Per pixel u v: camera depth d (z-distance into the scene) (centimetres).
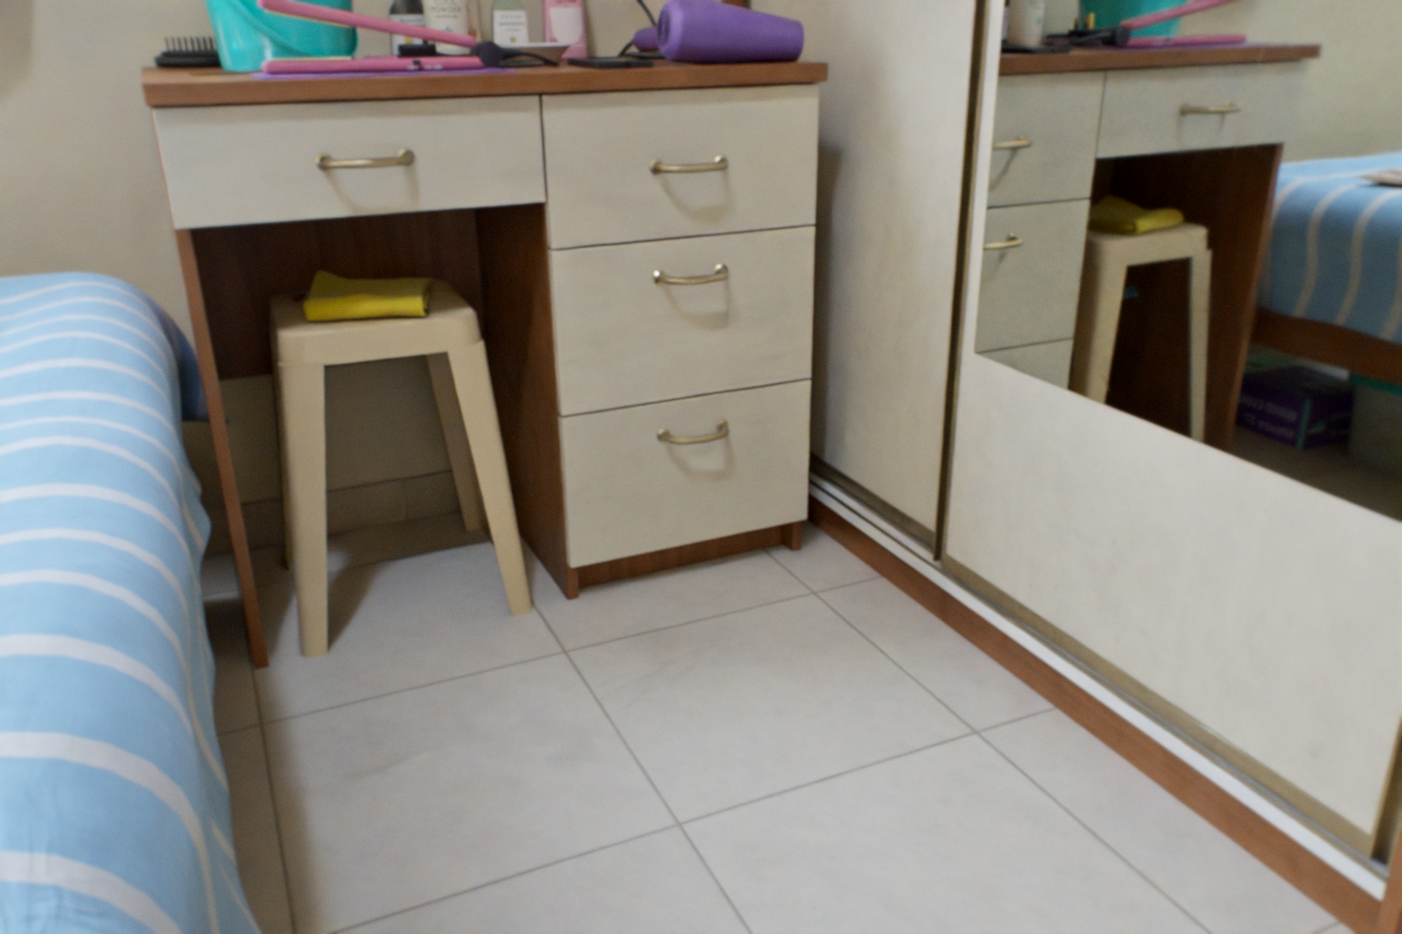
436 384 182.8
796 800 128.2
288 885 116.9
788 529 186.8
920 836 122.5
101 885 47.8
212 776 82.9
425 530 196.4
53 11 155.0
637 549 172.0
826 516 192.0
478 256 187.7
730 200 158.8
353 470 193.6
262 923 112.1
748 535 185.9
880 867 118.2
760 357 169.5
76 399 104.2
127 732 57.6
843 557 184.9
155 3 159.4
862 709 144.7
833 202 176.1
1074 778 131.5
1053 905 113.0
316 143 134.2
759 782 131.3
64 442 89.9
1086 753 135.8
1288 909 112.5
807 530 194.6
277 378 172.0
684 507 172.9
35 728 54.4
